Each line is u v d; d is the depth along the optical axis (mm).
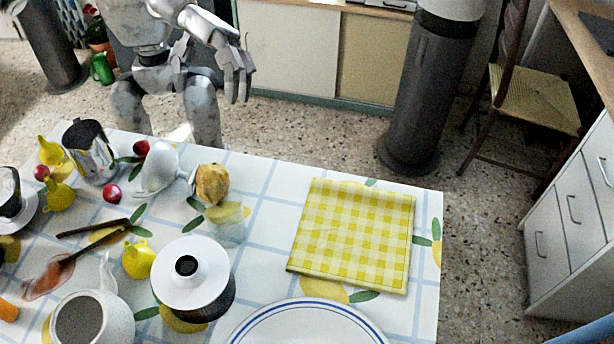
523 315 1247
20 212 625
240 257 606
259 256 607
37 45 1867
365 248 611
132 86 1008
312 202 672
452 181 1668
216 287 498
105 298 475
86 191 691
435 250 611
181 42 520
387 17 1475
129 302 549
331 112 1966
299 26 1621
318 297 538
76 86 2149
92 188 696
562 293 1067
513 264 1387
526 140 1816
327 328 518
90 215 654
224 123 1915
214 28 476
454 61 1241
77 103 2057
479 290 1323
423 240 624
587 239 957
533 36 1624
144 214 658
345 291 567
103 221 646
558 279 1071
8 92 2175
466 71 1986
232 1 1590
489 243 1454
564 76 1471
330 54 1696
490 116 1384
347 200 672
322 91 1877
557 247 1126
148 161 620
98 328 512
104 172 676
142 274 571
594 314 1132
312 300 536
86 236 625
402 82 1446
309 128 1887
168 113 1973
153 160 623
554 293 1079
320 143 1820
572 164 1124
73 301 502
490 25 1737
